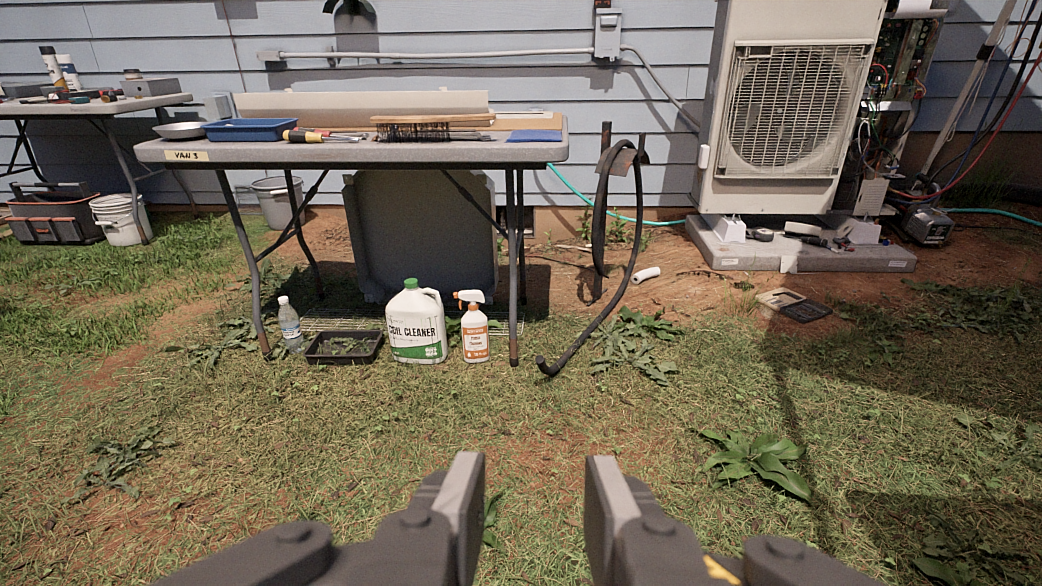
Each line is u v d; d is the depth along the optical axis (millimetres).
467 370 1673
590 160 2980
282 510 1150
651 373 1598
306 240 2866
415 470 1286
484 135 1366
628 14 2626
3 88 2661
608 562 92
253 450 1357
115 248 2733
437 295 1621
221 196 3247
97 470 1303
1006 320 1863
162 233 2926
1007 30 2552
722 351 1690
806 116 2348
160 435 1415
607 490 103
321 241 2903
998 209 2768
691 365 1678
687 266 2405
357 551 85
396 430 1404
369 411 1491
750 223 2704
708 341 1809
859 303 2048
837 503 1170
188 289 2197
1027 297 2033
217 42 2825
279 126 1373
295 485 1248
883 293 2092
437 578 61
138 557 1079
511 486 1235
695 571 72
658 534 82
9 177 3282
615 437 1382
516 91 2834
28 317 2047
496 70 2797
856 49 2129
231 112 2971
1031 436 1324
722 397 1493
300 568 73
